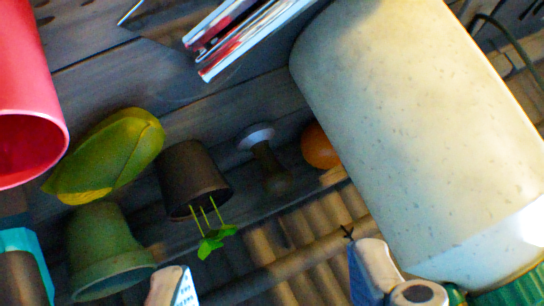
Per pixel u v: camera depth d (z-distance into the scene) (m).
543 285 0.345
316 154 0.660
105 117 0.417
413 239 0.376
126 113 0.388
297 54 0.450
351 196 0.931
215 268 0.868
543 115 1.029
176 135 0.521
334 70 0.412
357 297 0.143
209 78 0.388
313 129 0.664
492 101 0.363
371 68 0.389
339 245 0.879
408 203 0.374
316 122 0.673
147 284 0.851
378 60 0.386
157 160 0.544
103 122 0.395
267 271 0.855
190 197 0.504
